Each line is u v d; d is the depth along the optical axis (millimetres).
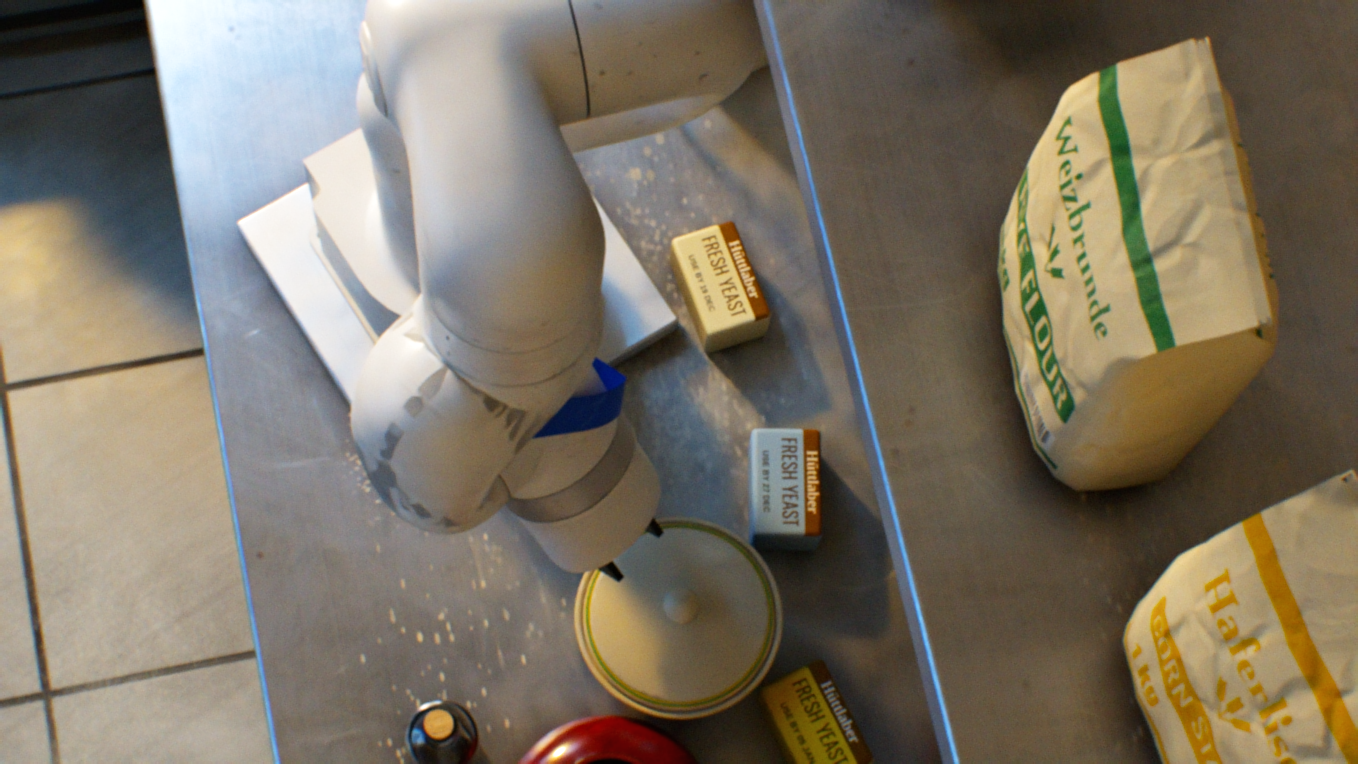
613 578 1392
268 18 1603
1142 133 825
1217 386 846
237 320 1540
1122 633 933
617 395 1306
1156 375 832
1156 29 1010
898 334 964
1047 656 929
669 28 1084
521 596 1498
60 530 2413
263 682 1474
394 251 1438
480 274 1056
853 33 1002
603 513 1341
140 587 2401
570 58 1079
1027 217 886
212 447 2446
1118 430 866
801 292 1566
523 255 1054
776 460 1494
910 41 1002
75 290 2487
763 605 1436
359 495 1511
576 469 1301
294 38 1600
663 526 1449
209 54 1593
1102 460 898
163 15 1600
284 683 1474
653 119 1286
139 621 2391
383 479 1236
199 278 1547
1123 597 937
